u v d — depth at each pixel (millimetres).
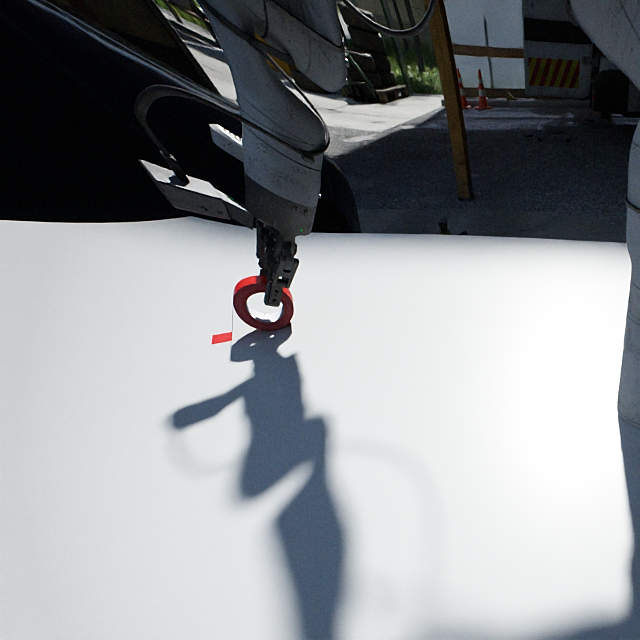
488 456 499
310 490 465
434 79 10626
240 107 558
